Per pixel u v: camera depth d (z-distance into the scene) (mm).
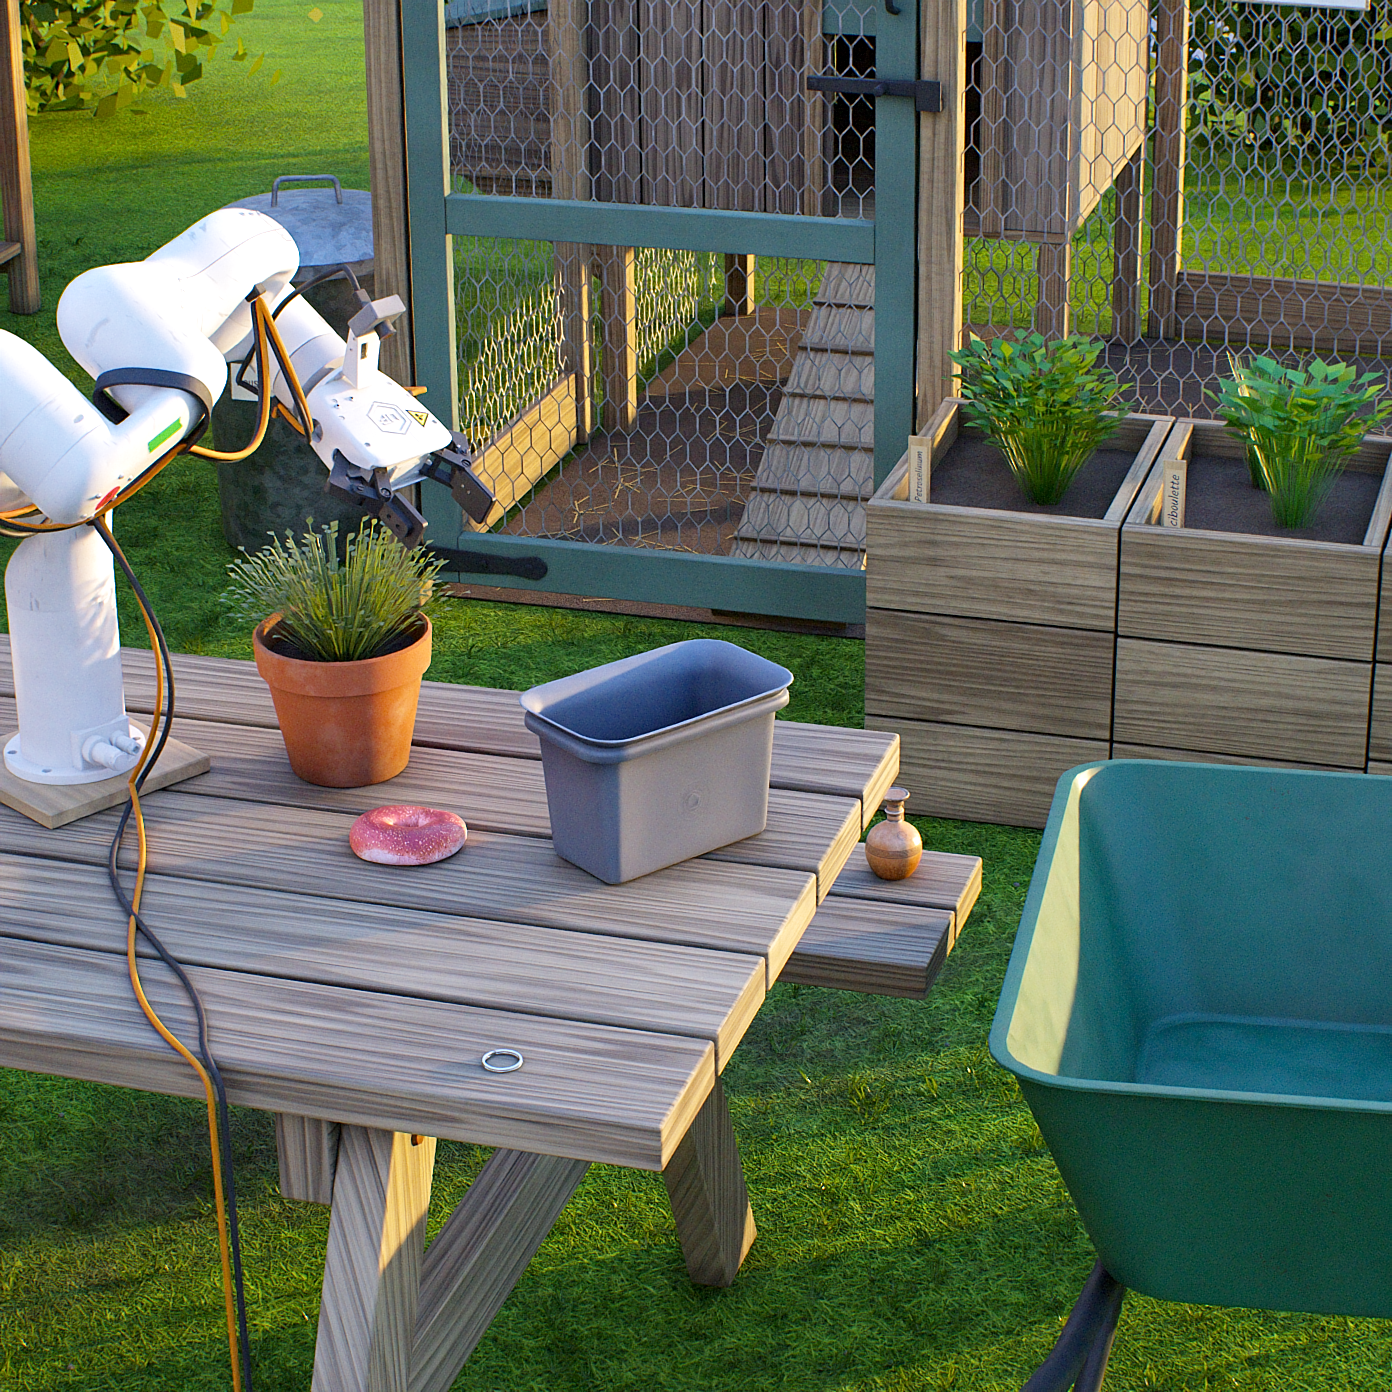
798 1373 3316
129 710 3018
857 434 5389
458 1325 2756
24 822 2790
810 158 5699
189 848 2740
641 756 2609
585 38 5740
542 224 4948
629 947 2568
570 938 2583
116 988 2513
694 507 5671
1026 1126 3761
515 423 5123
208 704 3017
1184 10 6291
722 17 5677
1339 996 3286
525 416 5710
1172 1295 2726
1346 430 4278
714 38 5696
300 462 5375
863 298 5600
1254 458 4585
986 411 4758
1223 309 6512
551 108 5762
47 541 2751
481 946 2572
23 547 2776
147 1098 3844
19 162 6714
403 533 2747
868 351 5500
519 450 5690
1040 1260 3501
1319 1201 2625
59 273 7135
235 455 2638
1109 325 6652
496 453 5579
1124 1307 3414
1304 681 4282
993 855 4414
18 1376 3317
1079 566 4318
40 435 2437
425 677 5006
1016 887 4325
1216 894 3315
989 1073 3875
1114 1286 2785
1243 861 3312
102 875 2694
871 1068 3892
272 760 2903
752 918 2610
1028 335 6578
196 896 2658
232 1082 2414
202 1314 3424
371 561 2860
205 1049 2415
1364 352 6457
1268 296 6474
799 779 2849
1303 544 4216
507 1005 2486
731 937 2581
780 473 5357
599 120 5819
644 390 6276
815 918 3266
